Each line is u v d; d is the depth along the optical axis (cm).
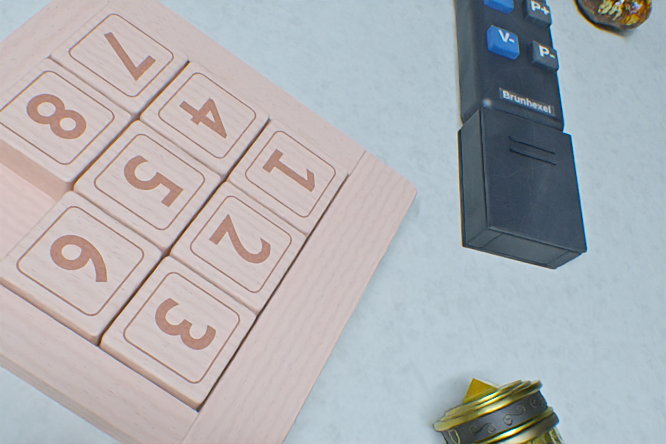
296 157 23.4
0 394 19.0
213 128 22.6
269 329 20.8
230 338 19.8
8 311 18.3
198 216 21.1
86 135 20.8
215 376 19.2
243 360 20.1
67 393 18.0
